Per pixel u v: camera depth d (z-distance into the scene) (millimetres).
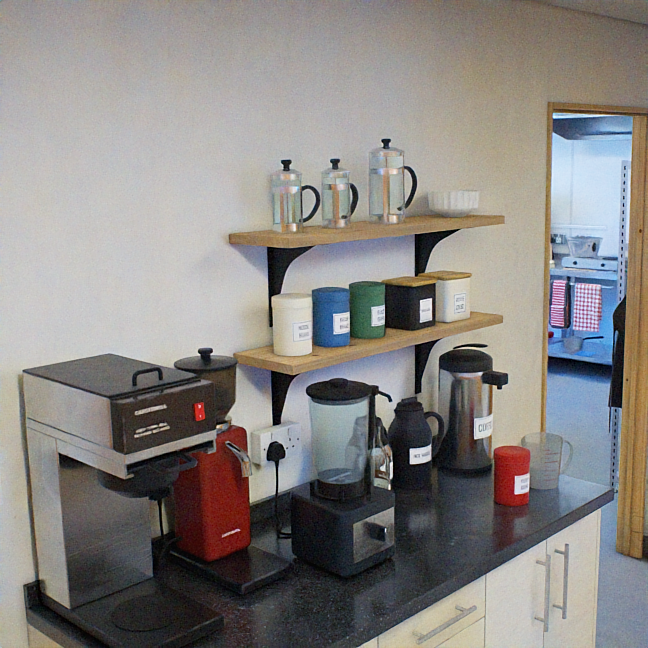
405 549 2227
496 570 2273
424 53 2718
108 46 1966
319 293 2339
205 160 2187
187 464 1704
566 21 3259
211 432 1774
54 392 1785
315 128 2434
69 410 1753
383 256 2688
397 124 2667
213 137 2196
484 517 2413
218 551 2101
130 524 1959
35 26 1842
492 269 3096
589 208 7924
